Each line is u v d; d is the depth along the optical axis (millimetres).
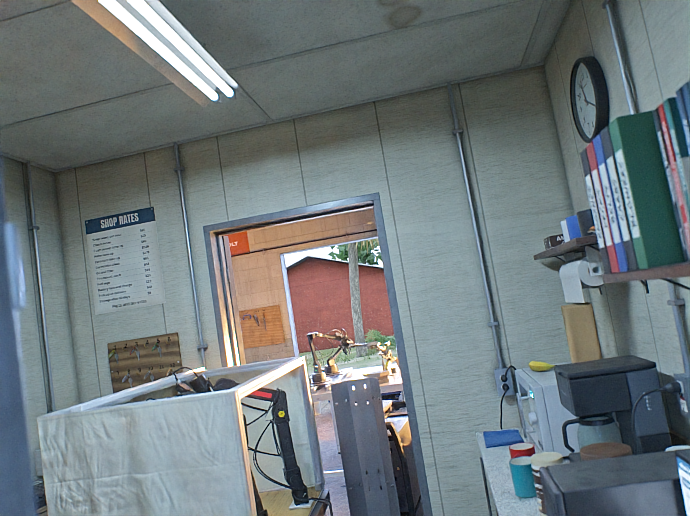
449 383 2449
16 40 1632
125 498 1500
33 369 2478
